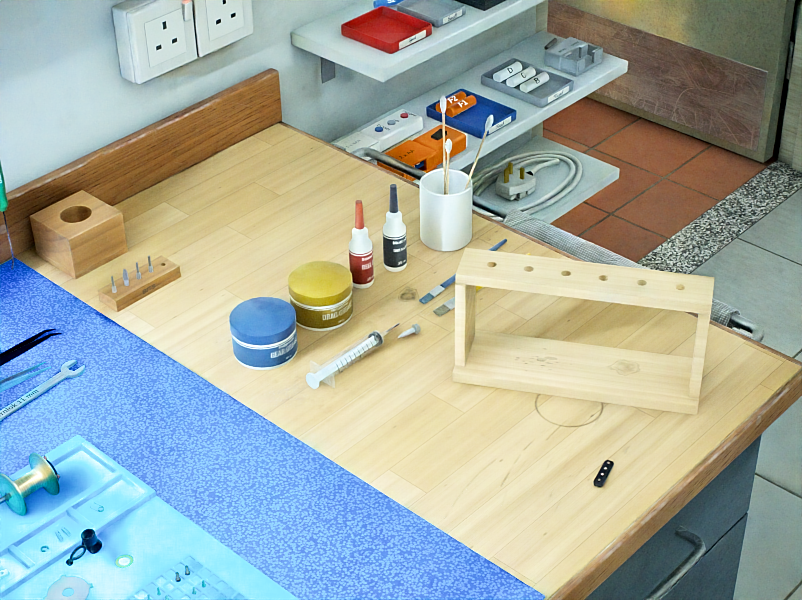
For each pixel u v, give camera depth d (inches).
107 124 62.37
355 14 70.09
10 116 58.32
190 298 57.61
